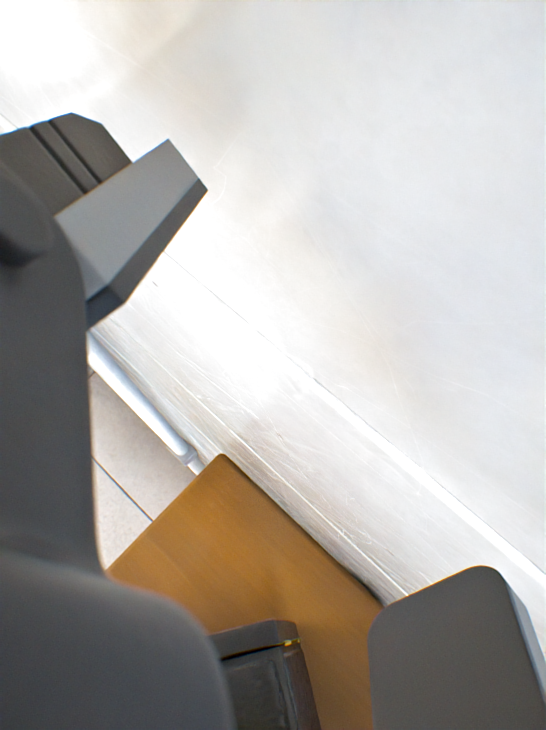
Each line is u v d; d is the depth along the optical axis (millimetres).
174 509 482
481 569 95
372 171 61
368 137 58
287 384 158
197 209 109
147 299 222
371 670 93
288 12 53
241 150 79
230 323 155
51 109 131
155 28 72
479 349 72
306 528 485
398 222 65
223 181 91
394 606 100
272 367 157
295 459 248
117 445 1349
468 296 65
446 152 51
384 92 52
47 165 52
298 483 301
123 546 1271
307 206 77
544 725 72
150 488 1308
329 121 60
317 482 250
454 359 79
